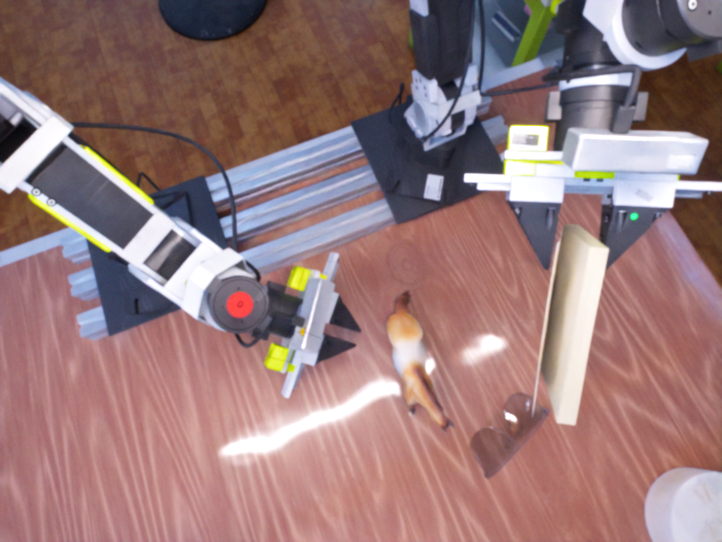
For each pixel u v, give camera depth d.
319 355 0.619
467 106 0.674
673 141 0.316
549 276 0.823
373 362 0.782
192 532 0.708
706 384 0.762
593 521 0.704
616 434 0.741
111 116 1.934
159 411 0.763
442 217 0.861
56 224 1.786
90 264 0.844
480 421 0.750
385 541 0.700
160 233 0.522
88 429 0.756
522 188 0.389
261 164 0.905
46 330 0.808
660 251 0.834
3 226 1.787
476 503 0.714
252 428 0.753
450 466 0.730
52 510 0.720
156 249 0.527
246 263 0.541
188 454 0.742
